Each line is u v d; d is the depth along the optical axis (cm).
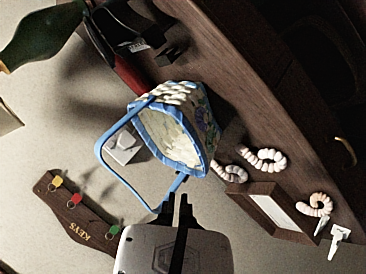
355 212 44.8
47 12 38.3
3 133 36.2
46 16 37.8
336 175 46.3
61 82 60.1
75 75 62.2
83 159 60.4
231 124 49.0
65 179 57.3
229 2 38.5
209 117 45.8
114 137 62.1
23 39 36.5
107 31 36.0
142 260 16.8
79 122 61.2
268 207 66.8
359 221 45.5
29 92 55.6
